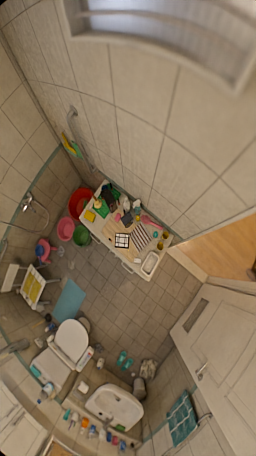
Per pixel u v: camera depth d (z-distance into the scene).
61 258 1.916
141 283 1.869
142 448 0.657
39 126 0.958
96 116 0.597
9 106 0.599
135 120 0.477
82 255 1.930
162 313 1.790
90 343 1.690
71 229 1.995
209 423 0.493
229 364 0.647
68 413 0.727
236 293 1.095
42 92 0.649
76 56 0.325
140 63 0.269
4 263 1.251
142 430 0.826
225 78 0.153
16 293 1.596
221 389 0.545
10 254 1.312
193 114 0.311
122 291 1.846
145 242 1.174
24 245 1.517
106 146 0.791
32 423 0.395
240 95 0.185
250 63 0.093
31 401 0.615
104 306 1.803
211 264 1.919
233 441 0.216
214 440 0.355
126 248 1.174
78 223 2.015
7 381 0.583
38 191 1.375
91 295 1.828
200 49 0.151
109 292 1.841
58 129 1.047
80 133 0.859
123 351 1.666
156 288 1.857
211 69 0.156
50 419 0.590
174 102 0.319
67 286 1.840
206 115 0.286
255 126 0.207
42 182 1.369
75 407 0.800
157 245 1.187
